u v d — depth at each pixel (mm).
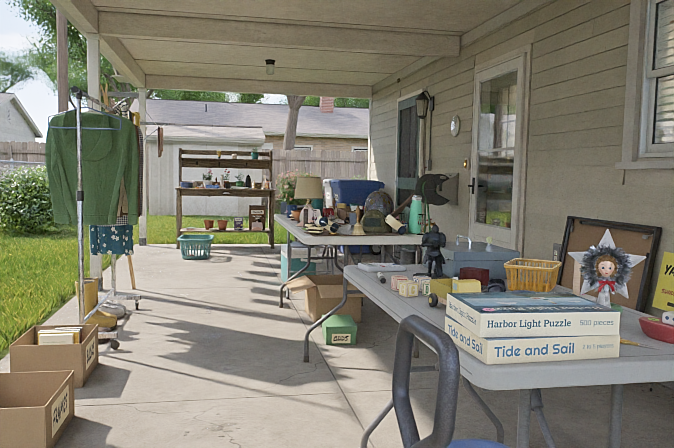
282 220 4359
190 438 2446
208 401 2845
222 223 8690
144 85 8525
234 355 3572
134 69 7510
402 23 5446
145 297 5164
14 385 2599
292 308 4857
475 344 1116
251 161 9058
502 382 1059
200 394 2933
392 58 7070
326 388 3051
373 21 5397
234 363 3422
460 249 2017
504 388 1062
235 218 8779
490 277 1982
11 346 2915
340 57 7075
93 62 5252
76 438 2424
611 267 1367
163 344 3769
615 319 1118
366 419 2673
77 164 3518
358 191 8137
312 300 4463
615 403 1329
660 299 3156
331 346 3802
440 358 521
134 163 3919
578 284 1645
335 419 2666
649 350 1188
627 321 1430
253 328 4204
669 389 3141
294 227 3782
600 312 1113
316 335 4055
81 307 3577
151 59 7448
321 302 4352
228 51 6861
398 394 620
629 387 3159
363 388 3062
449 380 513
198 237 7923
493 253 1977
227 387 3036
